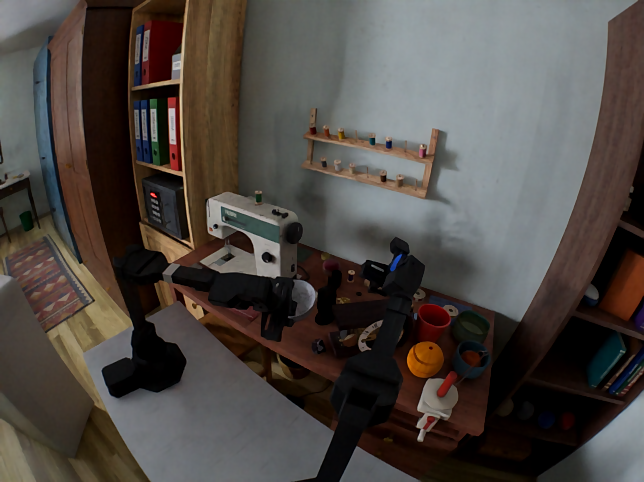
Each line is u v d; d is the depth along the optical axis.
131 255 0.557
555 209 0.775
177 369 0.766
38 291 1.568
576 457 0.683
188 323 0.957
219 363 0.833
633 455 0.375
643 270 0.480
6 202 2.022
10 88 1.551
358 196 1.114
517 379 0.760
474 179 0.883
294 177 1.215
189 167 1.061
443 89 0.811
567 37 0.528
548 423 0.791
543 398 0.955
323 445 0.640
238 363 0.847
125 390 0.644
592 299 0.597
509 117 0.745
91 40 0.808
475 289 1.030
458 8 0.661
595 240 0.537
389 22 0.784
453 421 0.605
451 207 0.959
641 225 0.470
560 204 0.760
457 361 0.728
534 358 0.701
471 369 0.691
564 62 0.573
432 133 0.875
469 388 0.698
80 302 1.629
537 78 0.645
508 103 0.728
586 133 0.627
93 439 0.853
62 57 0.961
